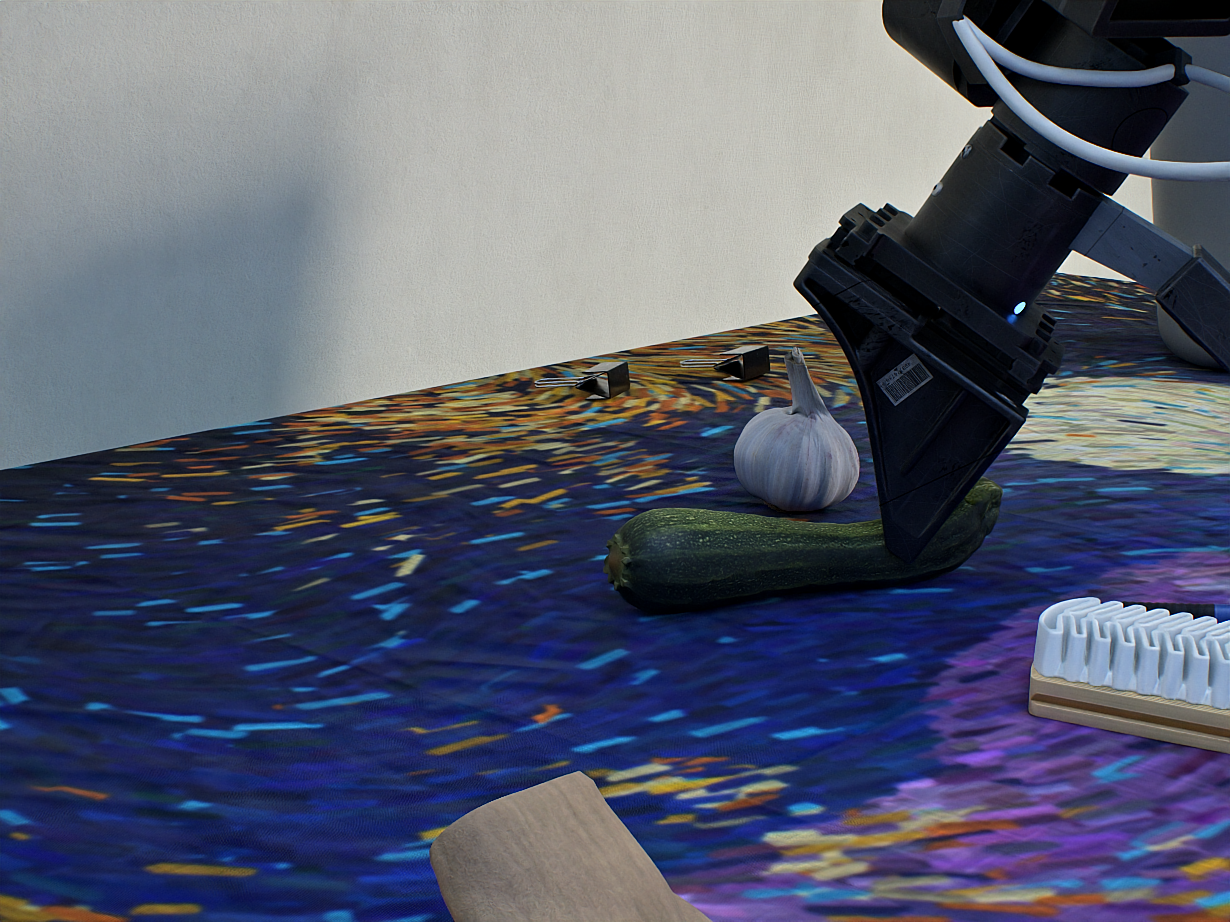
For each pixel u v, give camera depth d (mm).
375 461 1025
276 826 595
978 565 864
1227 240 1239
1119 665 679
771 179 1741
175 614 784
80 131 1228
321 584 824
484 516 928
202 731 667
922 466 802
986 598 820
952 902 554
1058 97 765
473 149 1474
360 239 1408
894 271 784
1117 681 679
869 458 1048
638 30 1585
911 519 809
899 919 544
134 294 1276
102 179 1245
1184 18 760
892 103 1857
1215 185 1230
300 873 565
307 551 869
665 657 744
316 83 1357
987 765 649
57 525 903
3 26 1179
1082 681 686
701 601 787
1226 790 632
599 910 476
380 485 979
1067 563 869
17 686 705
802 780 635
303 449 1048
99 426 1273
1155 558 879
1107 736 675
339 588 819
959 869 574
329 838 588
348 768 638
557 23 1517
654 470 1016
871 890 560
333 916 540
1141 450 1074
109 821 597
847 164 1820
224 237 1321
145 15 1249
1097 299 1558
